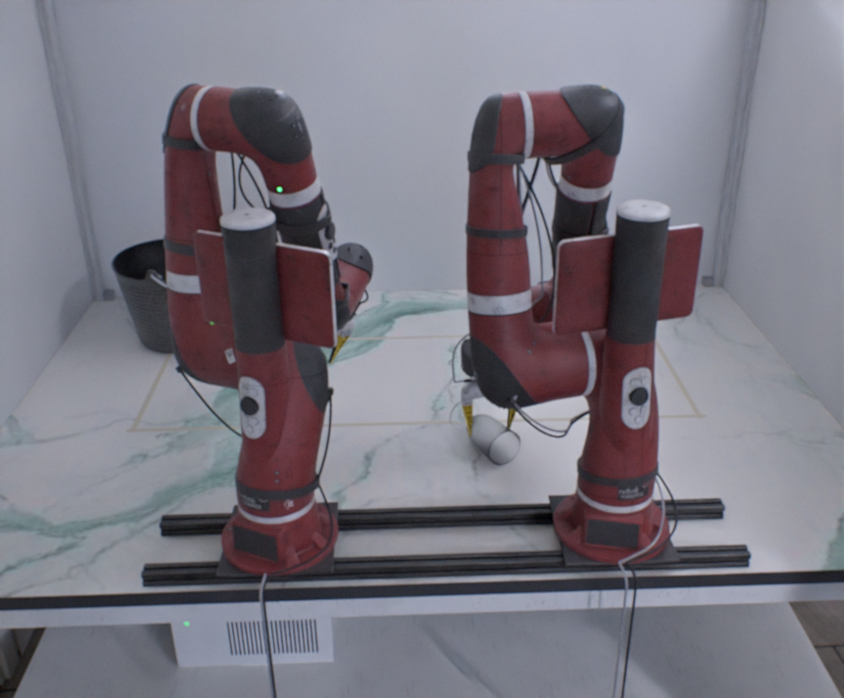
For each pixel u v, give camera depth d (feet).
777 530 5.545
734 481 6.009
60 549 5.442
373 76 8.007
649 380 4.834
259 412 4.779
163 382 7.301
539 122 4.482
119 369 7.508
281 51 7.881
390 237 8.695
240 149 4.671
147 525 5.643
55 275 7.818
